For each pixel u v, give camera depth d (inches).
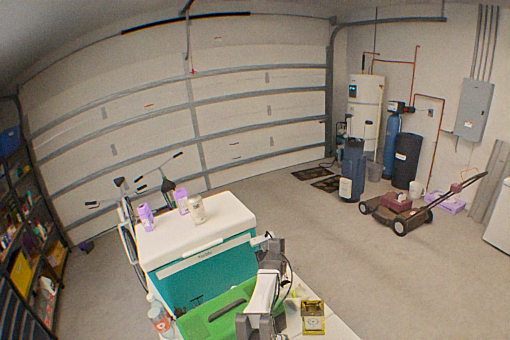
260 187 152.85
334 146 197.38
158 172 123.79
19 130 50.54
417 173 158.22
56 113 64.88
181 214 42.21
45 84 49.94
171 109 107.43
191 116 118.35
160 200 133.10
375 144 157.33
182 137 121.98
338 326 43.62
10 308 38.36
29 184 71.08
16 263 48.30
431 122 133.04
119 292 84.15
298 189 150.45
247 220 41.97
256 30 109.72
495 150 110.54
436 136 135.09
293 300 44.86
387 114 154.00
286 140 166.35
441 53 105.64
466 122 112.83
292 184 156.06
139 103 95.56
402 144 136.90
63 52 46.75
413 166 144.35
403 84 133.62
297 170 174.87
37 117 56.37
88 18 36.25
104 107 83.61
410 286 92.14
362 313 82.55
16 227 53.98
